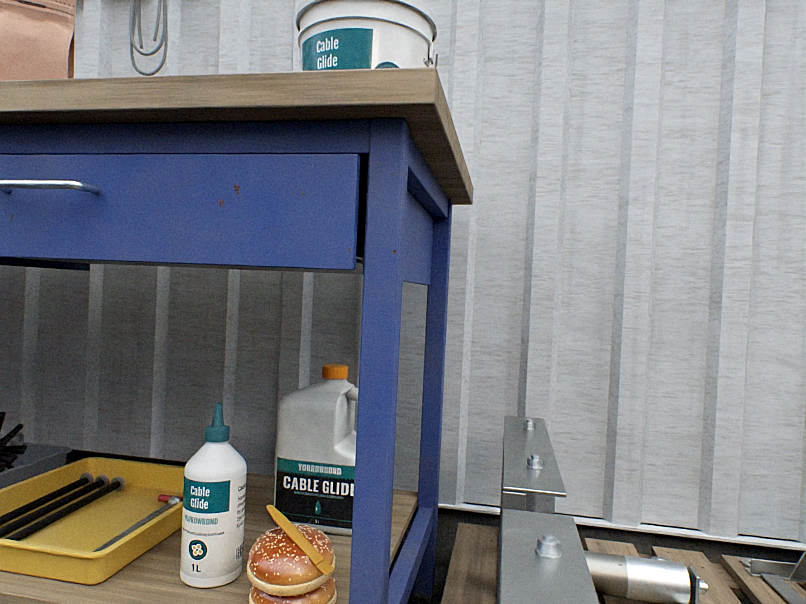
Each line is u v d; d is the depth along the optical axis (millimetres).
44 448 1248
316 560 719
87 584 777
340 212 645
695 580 885
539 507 796
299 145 670
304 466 982
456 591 951
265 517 1038
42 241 721
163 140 704
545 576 499
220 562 788
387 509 654
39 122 734
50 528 942
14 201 729
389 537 674
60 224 716
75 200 711
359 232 733
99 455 1295
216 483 782
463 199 1164
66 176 714
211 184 676
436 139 727
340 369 1018
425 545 1064
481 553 1096
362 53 947
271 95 629
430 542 1172
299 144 670
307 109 630
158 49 1409
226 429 814
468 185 1087
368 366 650
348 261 643
